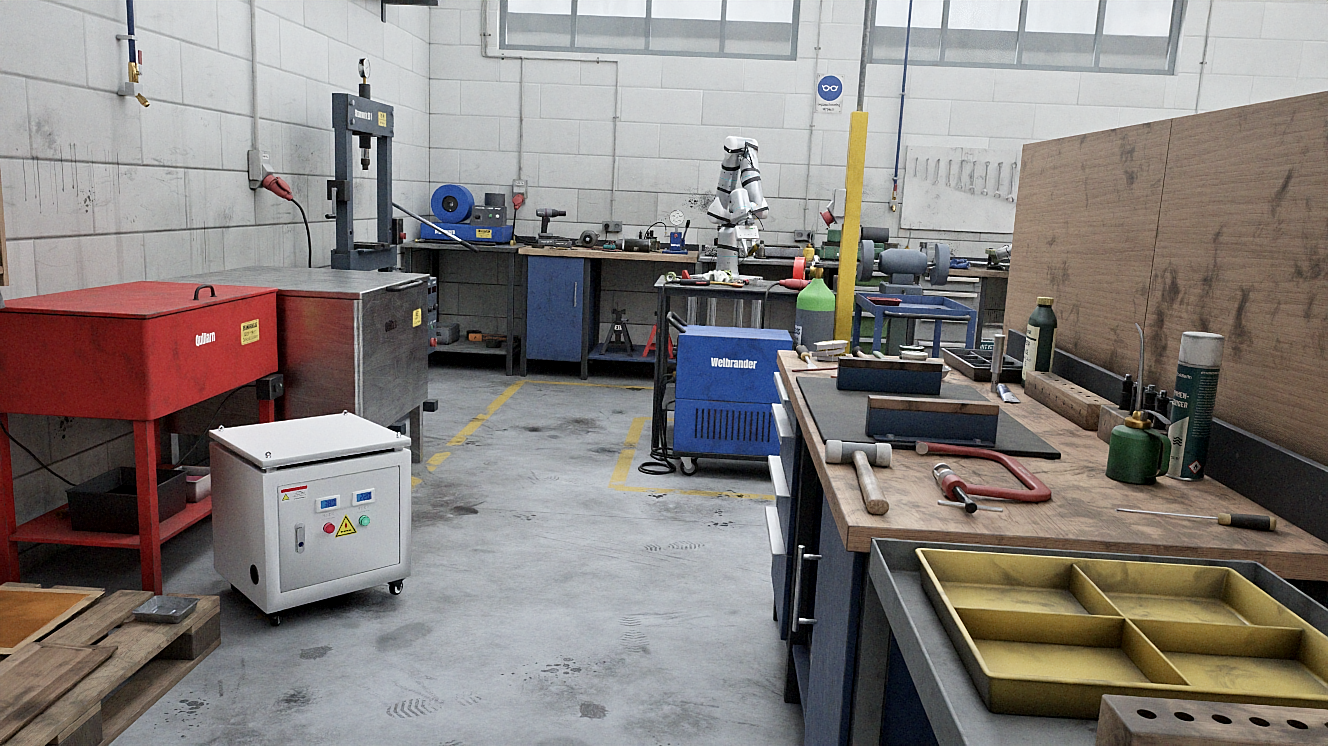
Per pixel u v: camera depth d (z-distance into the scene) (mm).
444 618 2931
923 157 7030
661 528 3813
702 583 3287
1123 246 2195
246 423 3717
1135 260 2129
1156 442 1617
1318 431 1463
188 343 2986
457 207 6963
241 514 2810
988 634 1081
